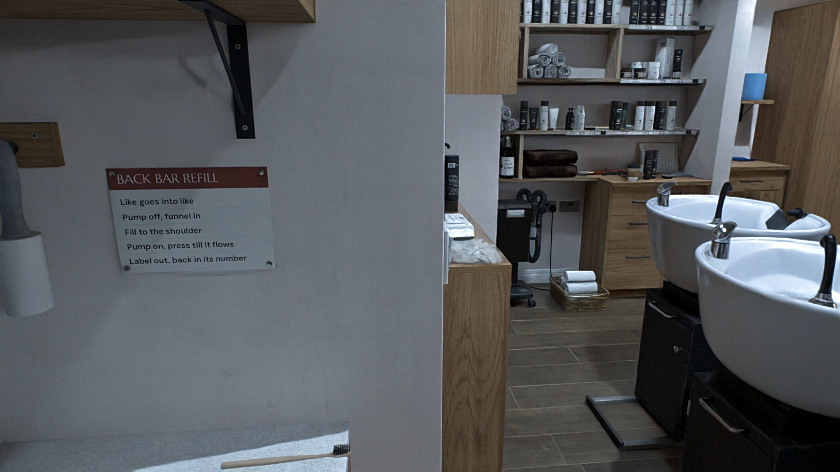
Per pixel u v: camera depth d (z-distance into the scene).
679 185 3.490
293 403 0.817
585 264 3.907
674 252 2.024
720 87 3.418
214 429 0.814
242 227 0.734
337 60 0.693
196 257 0.738
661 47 3.556
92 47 0.658
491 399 1.373
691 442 1.653
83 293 0.737
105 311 0.747
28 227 0.706
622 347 3.002
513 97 3.648
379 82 0.705
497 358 1.343
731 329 1.357
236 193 0.721
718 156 3.486
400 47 0.697
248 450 0.766
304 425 0.823
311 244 0.754
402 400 0.836
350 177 0.735
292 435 0.799
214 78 0.682
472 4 1.115
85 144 0.687
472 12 1.119
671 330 2.160
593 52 3.625
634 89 3.723
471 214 2.900
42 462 0.740
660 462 2.066
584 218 3.902
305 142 0.716
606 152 3.822
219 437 0.795
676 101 3.583
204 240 0.733
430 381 0.832
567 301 3.456
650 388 2.337
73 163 0.691
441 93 0.718
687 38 3.669
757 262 1.613
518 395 2.524
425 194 0.752
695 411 1.628
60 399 0.775
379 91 0.709
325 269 0.766
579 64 3.637
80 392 0.775
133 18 0.639
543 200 3.506
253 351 0.787
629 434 2.235
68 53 0.657
